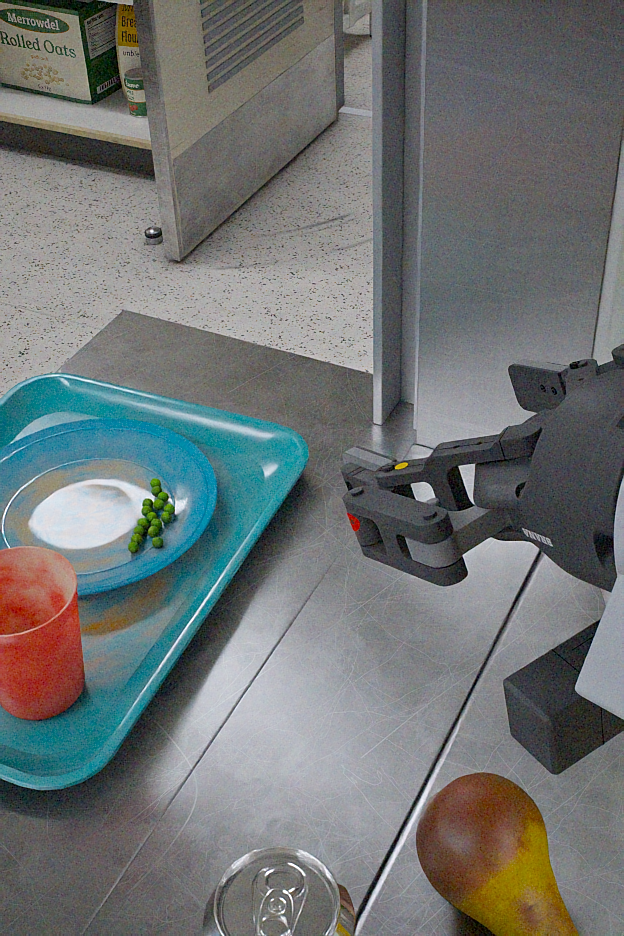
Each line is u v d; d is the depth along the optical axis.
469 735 0.717
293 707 0.737
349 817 0.676
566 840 0.660
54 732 0.724
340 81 3.557
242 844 0.665
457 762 0.702
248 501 0.879
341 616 0.794
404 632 0.781
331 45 3.357
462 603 0.799
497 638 0.782
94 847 0.667
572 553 0.382
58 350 2.665
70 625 0.693
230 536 0.850
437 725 0.723
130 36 3.256
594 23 0.673
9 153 3.447
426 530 0.399
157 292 2.837
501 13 0.694
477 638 0.775
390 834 0.667
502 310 0.818
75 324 2.743
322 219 3.081
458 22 0.709
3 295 2.851
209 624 0.792
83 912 0.637
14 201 3.218
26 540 0.850
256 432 0.924
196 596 0.802
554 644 0.769
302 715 0.732
